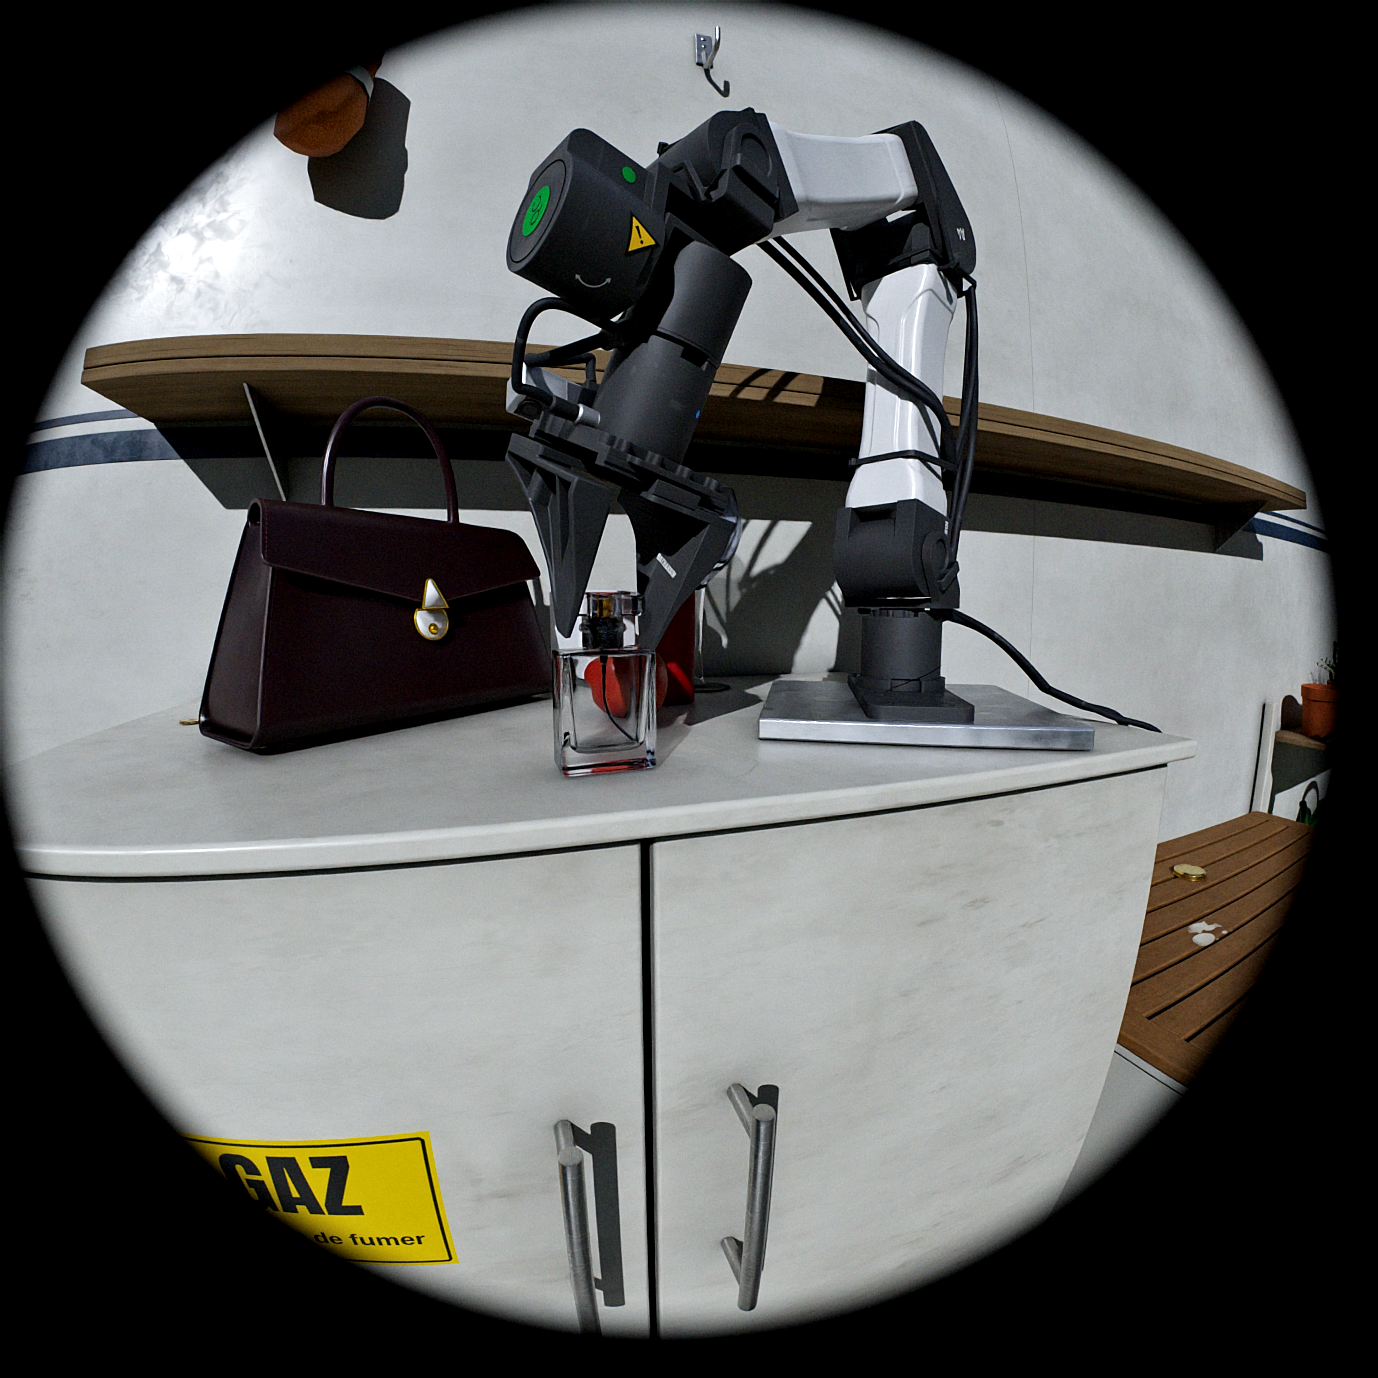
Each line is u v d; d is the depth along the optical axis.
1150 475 0.843
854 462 0.451
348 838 0.232
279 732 0.355
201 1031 0.231
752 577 0.776
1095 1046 0.399
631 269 0.252
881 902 0.322
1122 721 0.428
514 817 0.256
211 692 0.387
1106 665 0.975
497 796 0.285
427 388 0.544
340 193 0.594
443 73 0.603
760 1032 0.309
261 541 0.349
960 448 0.435
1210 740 1.094
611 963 0.281
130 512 0.571
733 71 0.699
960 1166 0.372
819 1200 0.337
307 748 0.380
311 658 0.377
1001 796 0.339
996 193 0.831
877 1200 0.352
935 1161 0.363
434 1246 0.269
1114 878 0.379
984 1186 0.385
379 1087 0.255
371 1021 0.252
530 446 0.308
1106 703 0.984
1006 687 0.912
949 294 0.434
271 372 0.475
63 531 0.550
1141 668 1.004
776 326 0.752
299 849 0.225
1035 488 0.893
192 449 0.583
